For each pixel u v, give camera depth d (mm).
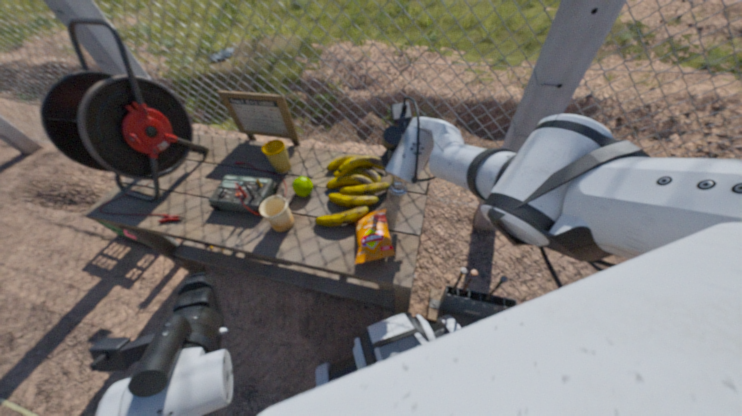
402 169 485
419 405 55
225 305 1328
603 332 60
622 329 59
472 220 1533
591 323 63
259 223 857
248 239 821
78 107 819
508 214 265
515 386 53
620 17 2776
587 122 256
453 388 57
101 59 1212
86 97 711
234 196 864
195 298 434
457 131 443
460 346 69
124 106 800
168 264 1501
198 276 471
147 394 275
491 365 60
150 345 305
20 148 2225
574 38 713
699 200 169
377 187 846
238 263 1189
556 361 56
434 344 72
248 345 1204
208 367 314
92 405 1105
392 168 494
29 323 1346
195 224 874
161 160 936
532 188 262
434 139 436
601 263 263
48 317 1358
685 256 78
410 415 54
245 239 822
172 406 289
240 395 1088
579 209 237
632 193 203
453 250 1424
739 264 68
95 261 1550
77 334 1293
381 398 60
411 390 60
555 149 262
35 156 2265
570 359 56
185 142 980
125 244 1611
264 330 1240
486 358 62
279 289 1359
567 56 749
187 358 327
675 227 176
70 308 1380
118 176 970
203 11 4364
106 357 366
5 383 1181
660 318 59
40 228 1744
